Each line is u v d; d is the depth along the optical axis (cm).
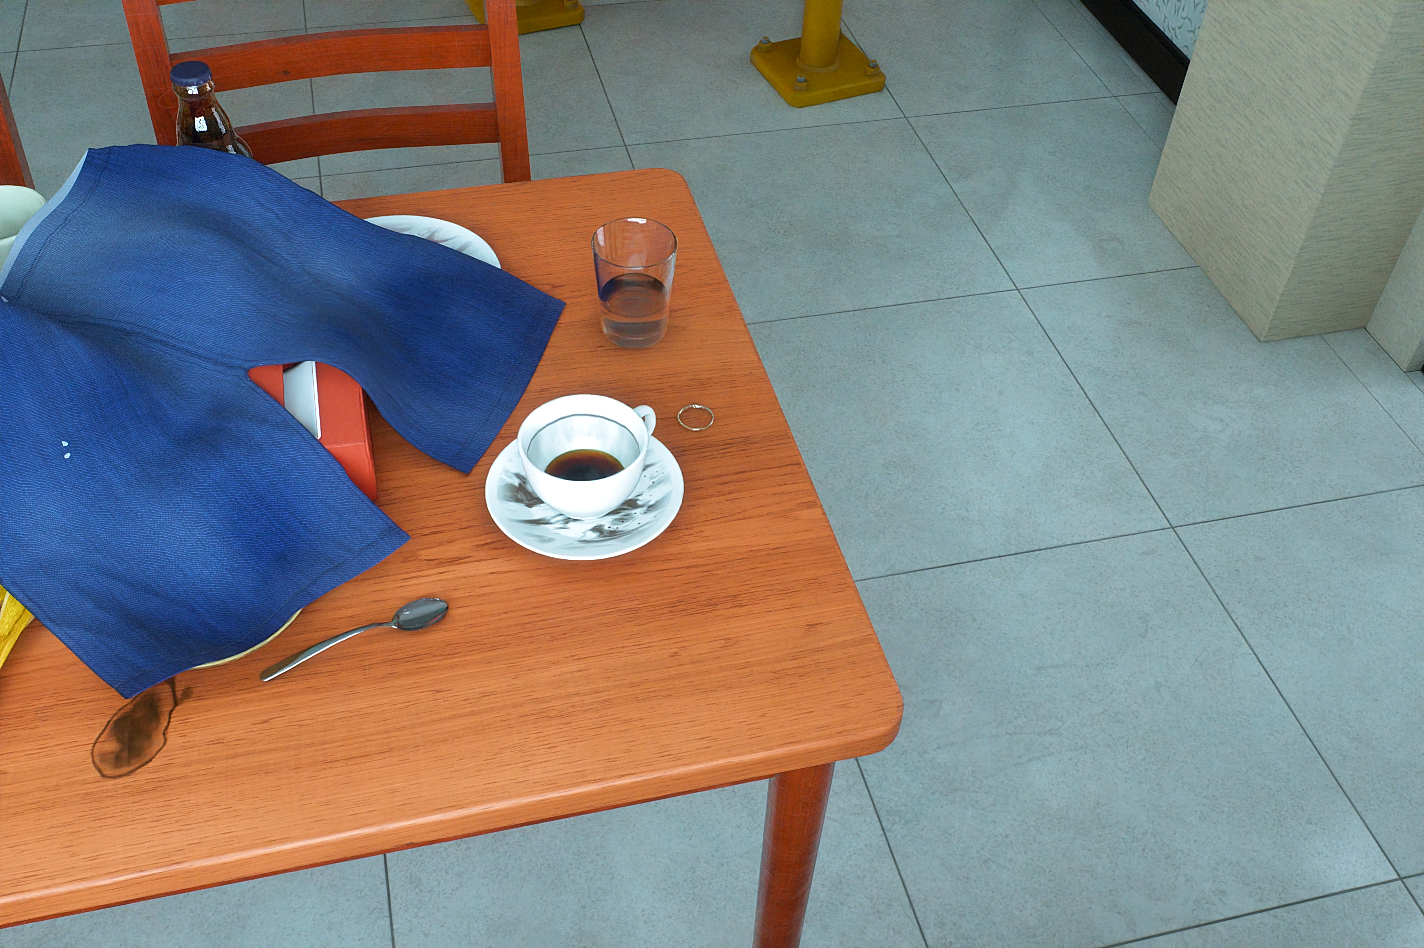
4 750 89.9
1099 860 171.7
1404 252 236.4
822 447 221.8
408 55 157.6
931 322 245.3
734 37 315.5
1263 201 237.7
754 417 115.1
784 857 109.7
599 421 106.9
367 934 161.2
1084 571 205.2
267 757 90.3
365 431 103.5
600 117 289.2
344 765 90.1
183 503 100.0
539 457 105.8
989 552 207.2
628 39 313.0
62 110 283.1
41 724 91.4
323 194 265.8
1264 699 190.0
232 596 98.5
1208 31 246.0
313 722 92.4
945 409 229.3
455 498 107.3
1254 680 192.2
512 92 161.3
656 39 313.5
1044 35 321.9
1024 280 255.1
